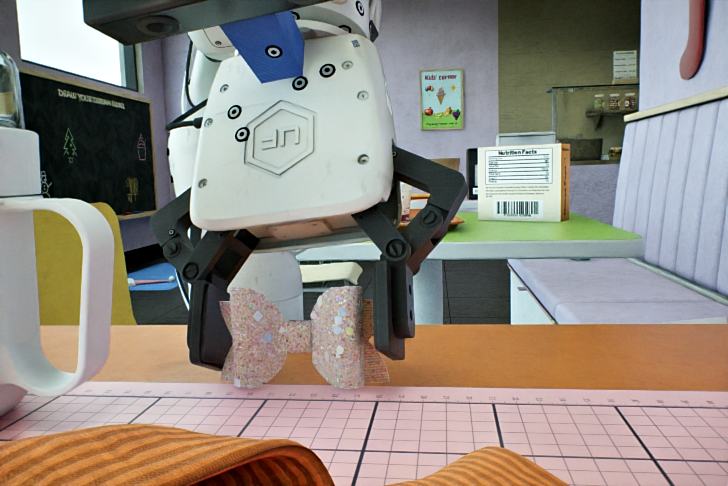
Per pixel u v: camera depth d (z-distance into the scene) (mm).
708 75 2243
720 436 233
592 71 6591
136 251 6411
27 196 264
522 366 334
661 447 225
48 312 1310
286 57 304
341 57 315
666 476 204
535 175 1238
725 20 2106
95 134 5641
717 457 216
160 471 144
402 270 288
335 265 2766
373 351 301
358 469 215
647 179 2585
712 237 1949
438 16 6705
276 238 338
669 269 2286
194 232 494
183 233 340
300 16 328
